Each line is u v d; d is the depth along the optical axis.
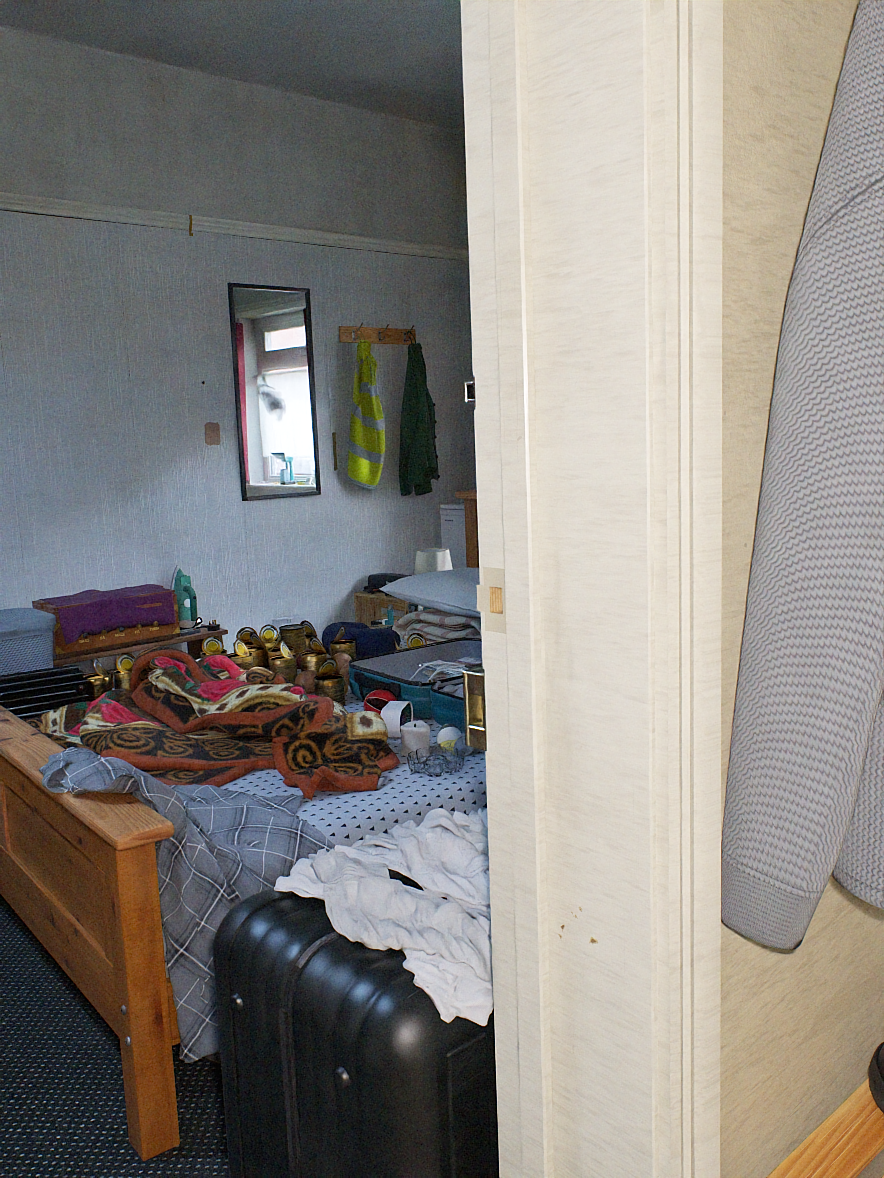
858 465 0.718
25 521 4.185
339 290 5.142
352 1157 1.008
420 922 1.075
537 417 0.790
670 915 0.766
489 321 0.814
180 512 4.652
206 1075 2.045
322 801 2.183
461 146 5.609
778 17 0.784
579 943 0.829
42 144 4.106
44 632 3.602
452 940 1.038
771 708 0.769
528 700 0.820
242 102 4.690
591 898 0.813
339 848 1.270
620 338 0.724
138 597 4.202
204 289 4.640
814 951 0.956
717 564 0.751
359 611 5.354
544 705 0.824
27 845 2.242
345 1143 1.014
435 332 5.595
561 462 0.778
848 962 1.007
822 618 0.738
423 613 3.684
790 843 0.765
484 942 1.044
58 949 2.108
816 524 0.736
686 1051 0.793
